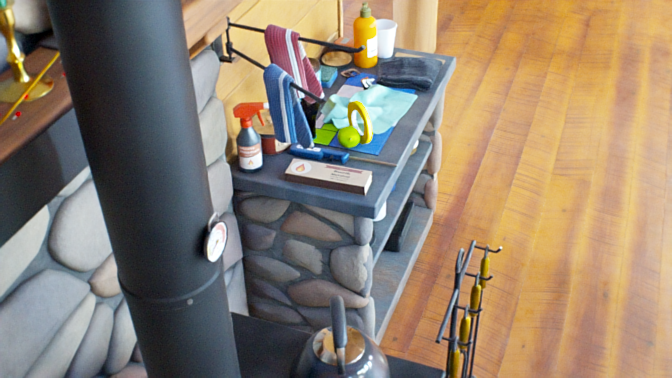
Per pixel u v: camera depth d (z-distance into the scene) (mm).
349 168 2128
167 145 939
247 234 2331
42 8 1265
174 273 1053
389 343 2584
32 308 1394
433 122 2814
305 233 2228
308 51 2620
